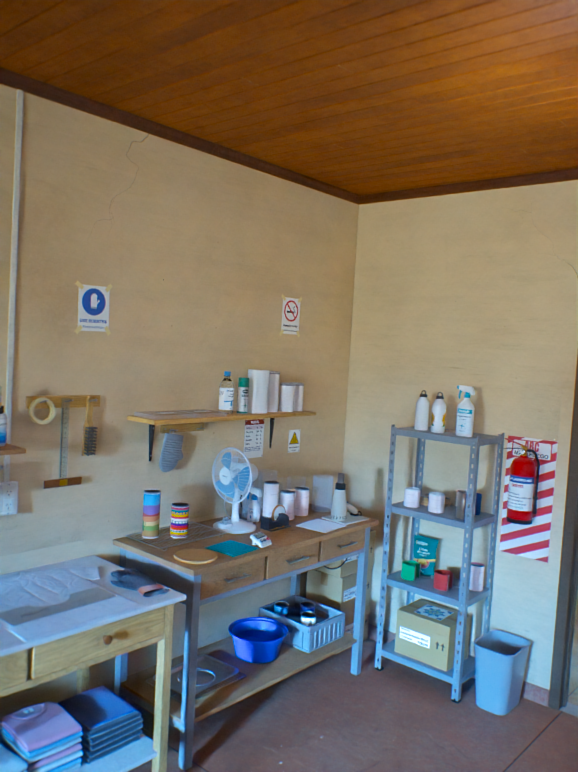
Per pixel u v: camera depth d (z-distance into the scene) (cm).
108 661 305.8
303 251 384.2
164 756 255.8
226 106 274.4
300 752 293.1
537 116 265.2
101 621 226.0
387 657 369.9
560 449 340.2
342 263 412.2
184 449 329.8
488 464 365.3
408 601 396.7
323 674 365.5
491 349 363.9
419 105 261.1
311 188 384.4
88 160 278.4
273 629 350.1
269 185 359.3
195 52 224.8
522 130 282.3
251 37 211.5
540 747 306.8
